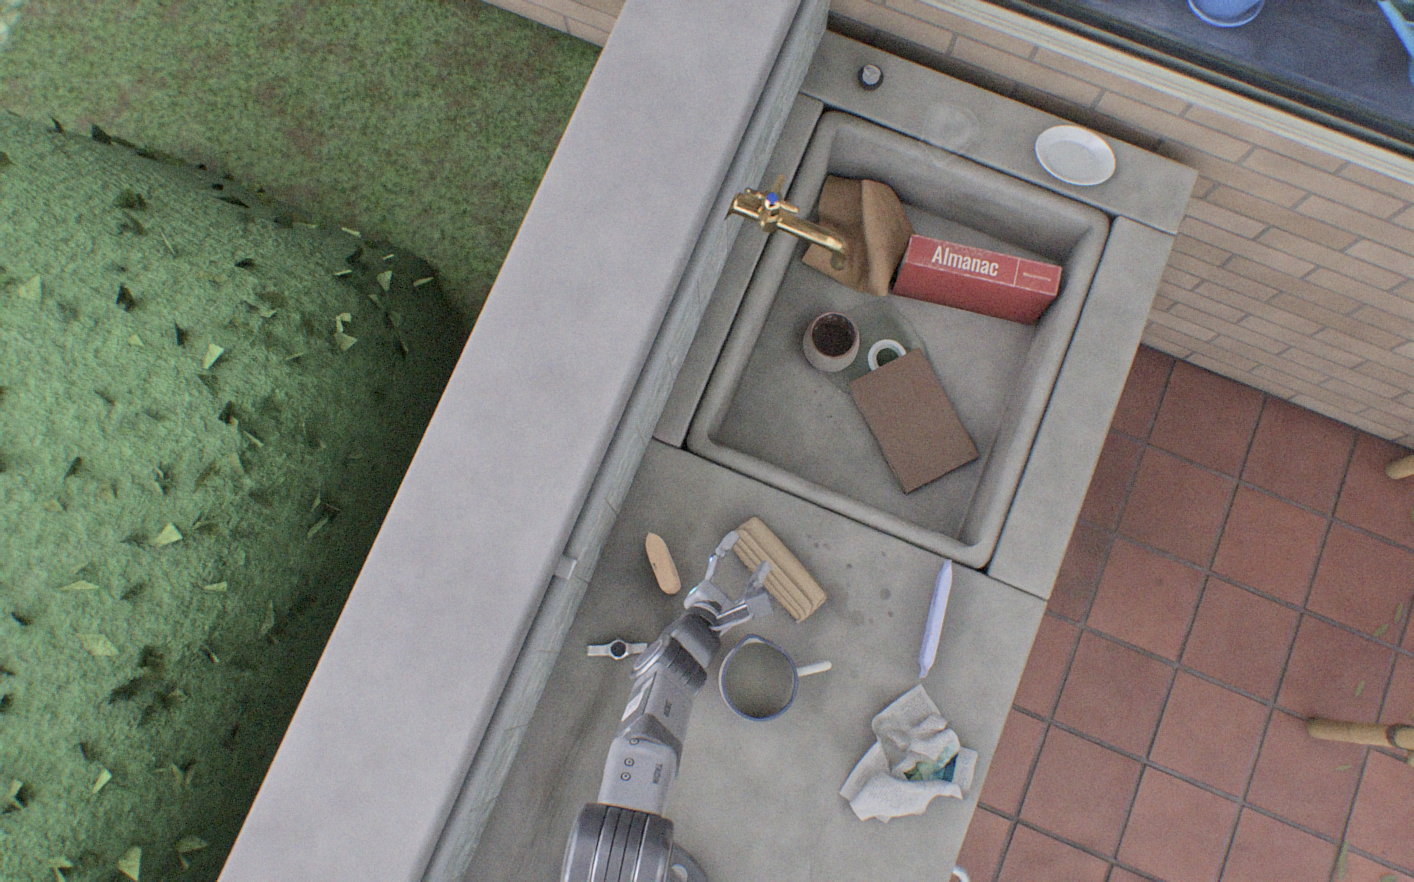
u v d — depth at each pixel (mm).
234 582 1553
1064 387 1680
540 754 1588
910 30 1762
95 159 1770
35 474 1485
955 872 1648
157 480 1506
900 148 1756
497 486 1244
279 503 1569
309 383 1578
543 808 1575
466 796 1251
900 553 1636
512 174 2175
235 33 2233
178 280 1585
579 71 2213
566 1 2111
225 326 1544
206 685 1545
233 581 1553
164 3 2246
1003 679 1603
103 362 1504
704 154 1314
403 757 1192
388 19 2236
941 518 1816
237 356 1531
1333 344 2165
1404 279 1860
